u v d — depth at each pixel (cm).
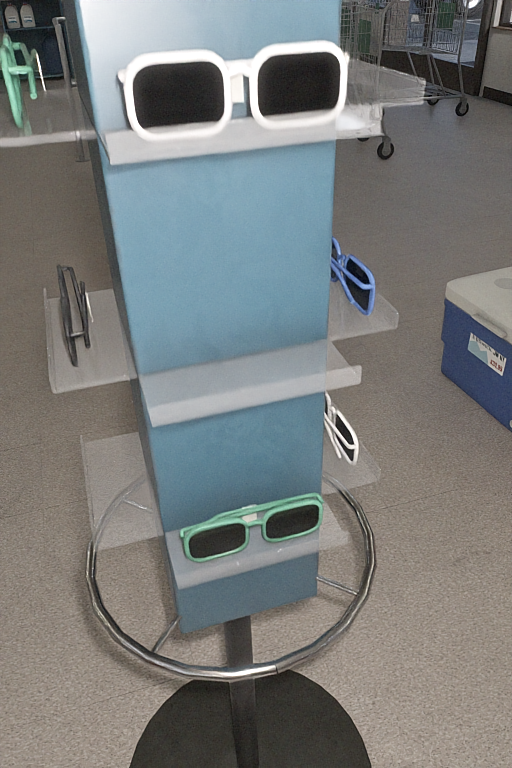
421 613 144.5
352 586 151.2
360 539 163.1
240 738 103.6
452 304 205.0
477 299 194.6
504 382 190.5
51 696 131.0
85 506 175.9
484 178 408.0
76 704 129.4
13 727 125.9
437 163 439.1
